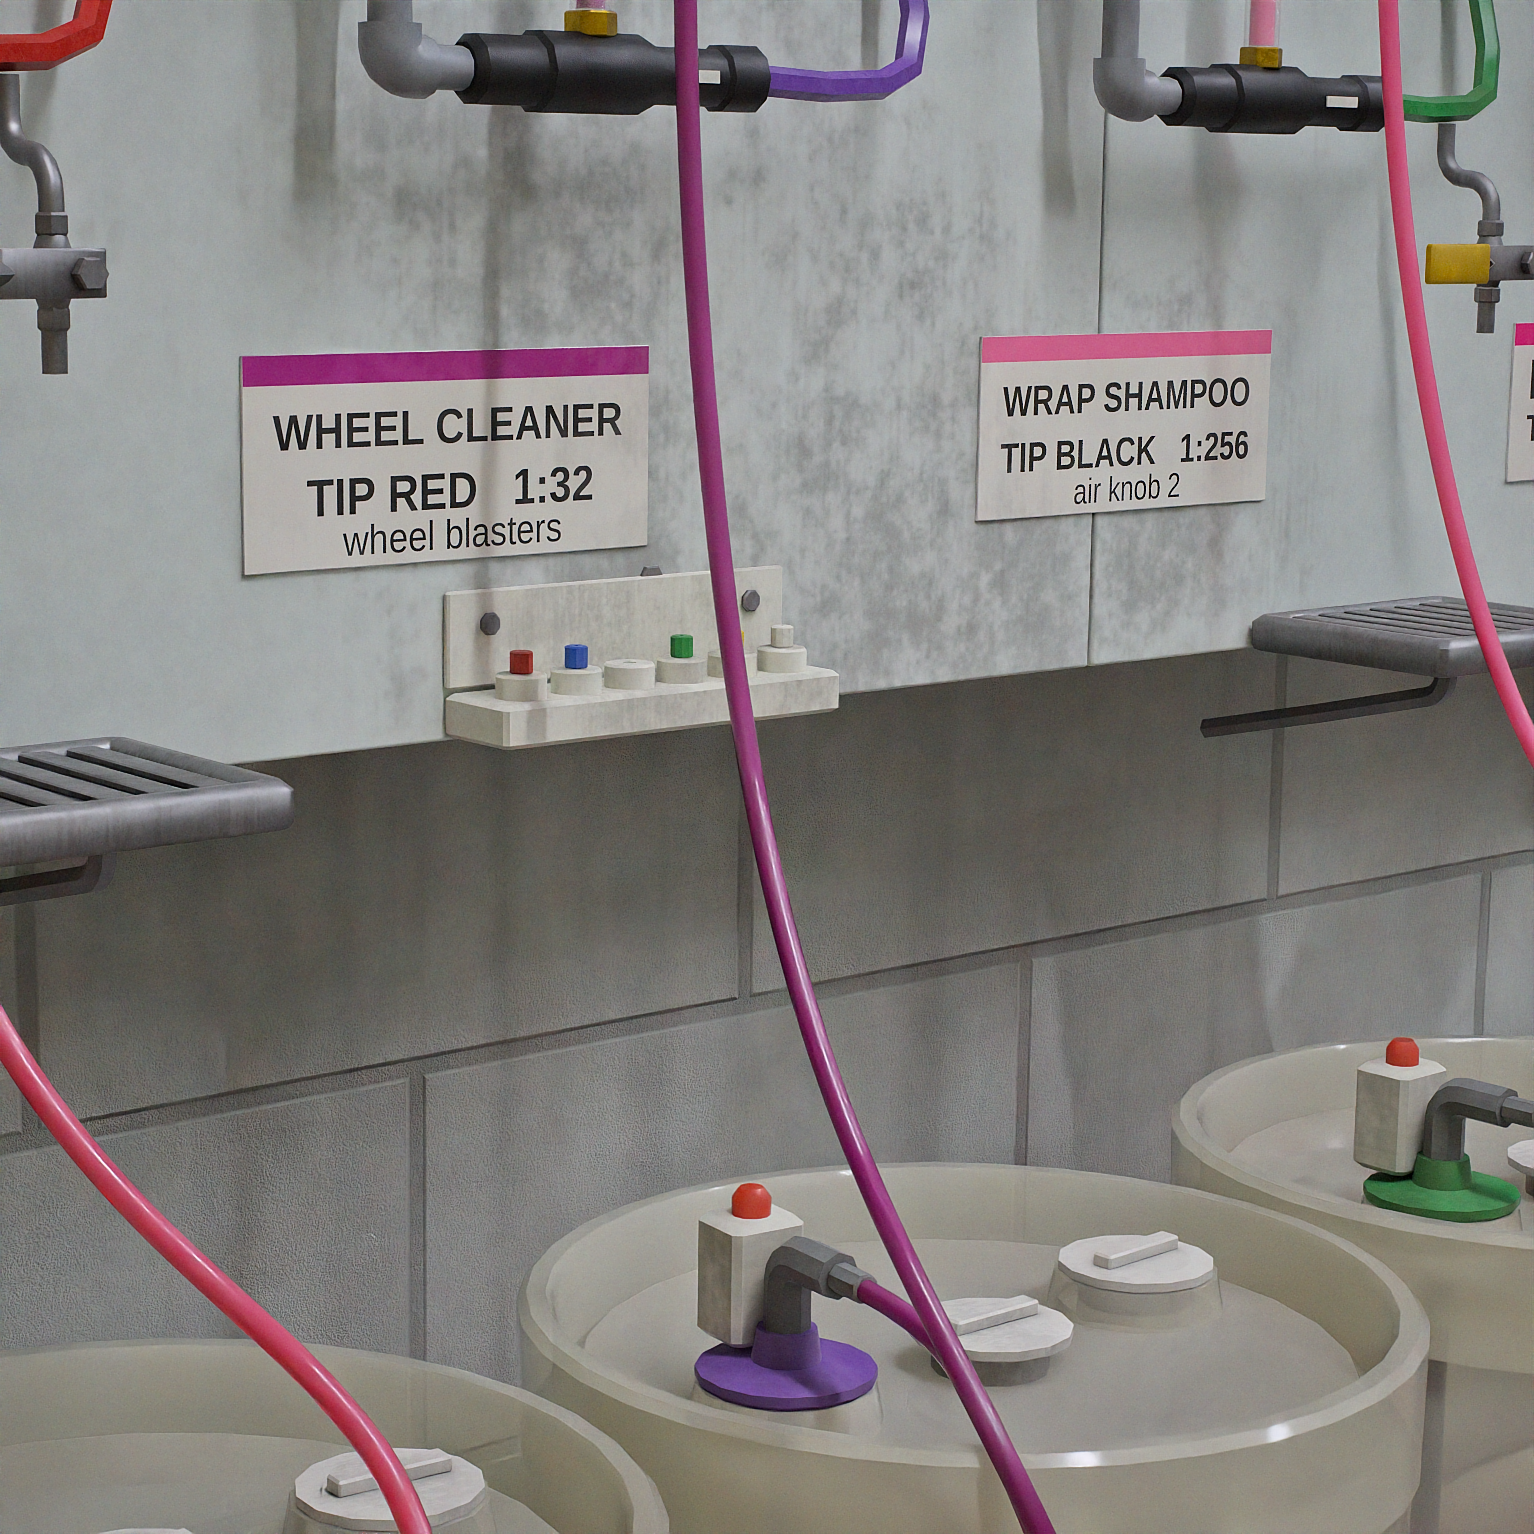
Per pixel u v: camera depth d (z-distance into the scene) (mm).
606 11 1325
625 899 1674
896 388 1527
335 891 1561
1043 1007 1881
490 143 1365
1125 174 1602
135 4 1253
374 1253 1605
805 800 1743
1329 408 1722
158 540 1292
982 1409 1118
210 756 1320
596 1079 1679
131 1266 1518
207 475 1301
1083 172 1584
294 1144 1566
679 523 1456
